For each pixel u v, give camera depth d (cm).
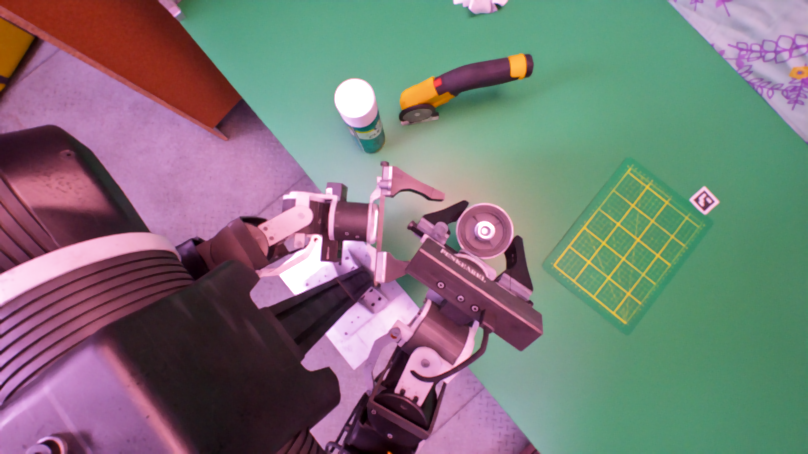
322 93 65.6
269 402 18.1
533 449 125.9
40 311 15.1
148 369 13.4
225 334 18.9
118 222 18.8
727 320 61.6
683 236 62.7
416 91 57.0
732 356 61.1
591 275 62.2
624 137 64.6
